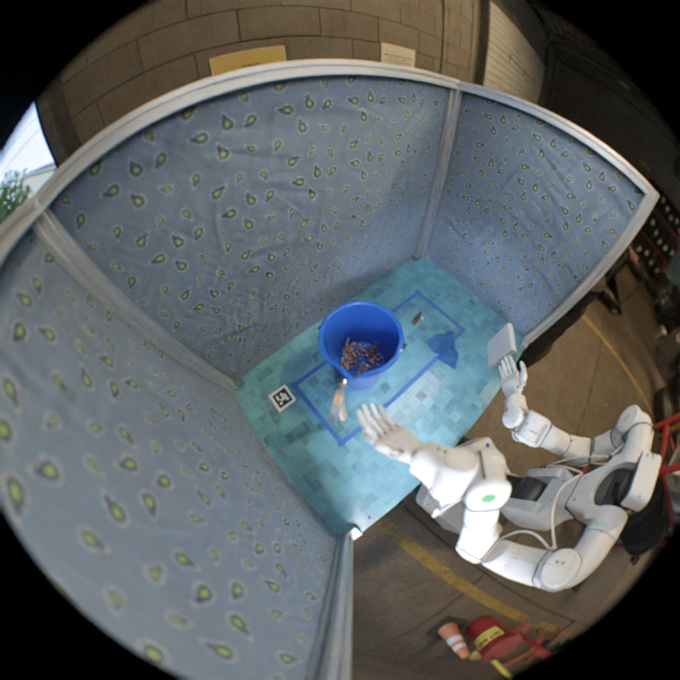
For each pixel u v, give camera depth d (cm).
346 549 47.5
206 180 35.1
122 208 25.9
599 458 35.5
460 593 77.3
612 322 179.3
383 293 112.9
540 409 144.0
